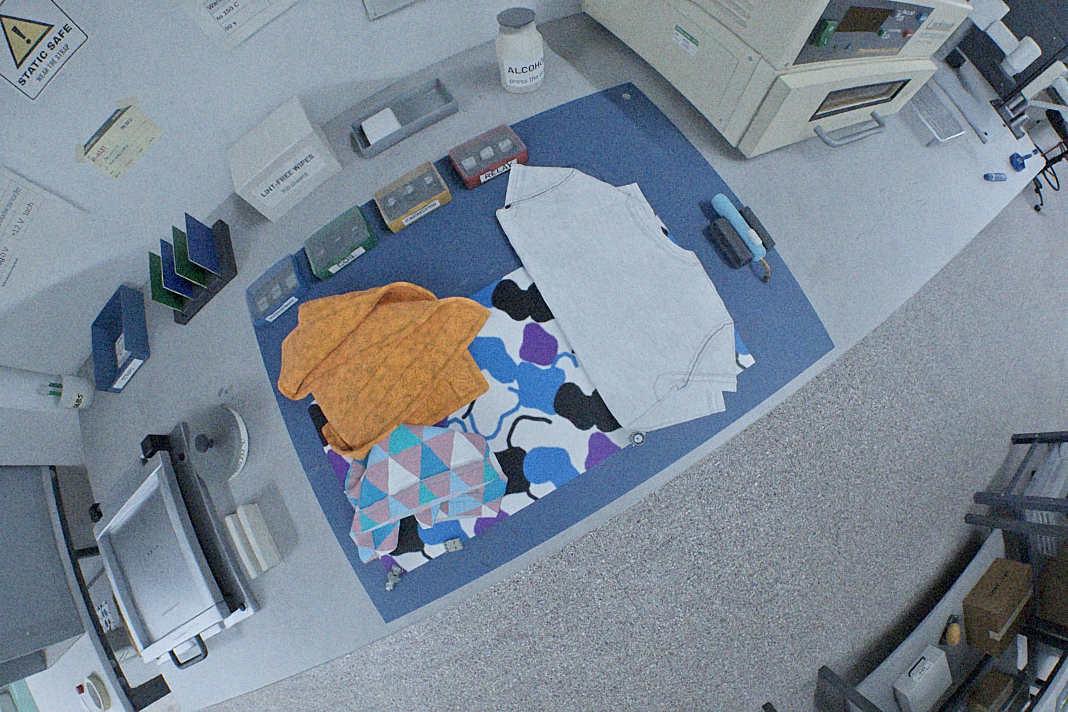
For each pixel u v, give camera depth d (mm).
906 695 888
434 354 376
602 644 1214
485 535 373
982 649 880
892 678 983
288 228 409
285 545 373
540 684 1200
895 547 1228
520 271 394
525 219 395
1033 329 1321
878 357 1302
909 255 404
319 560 371
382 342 359
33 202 160
